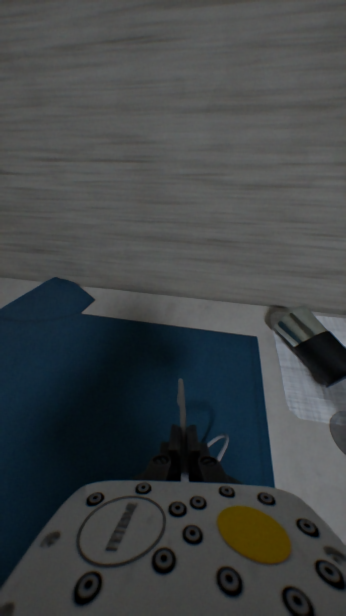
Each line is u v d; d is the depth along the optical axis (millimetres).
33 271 596
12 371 424
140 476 110
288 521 66
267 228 371
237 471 306
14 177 387
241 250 416
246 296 513
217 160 307
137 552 55
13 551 265
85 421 358
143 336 464
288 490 293
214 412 358
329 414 351
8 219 466
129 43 236
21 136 331
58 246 502
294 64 226
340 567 53
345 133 260
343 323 467
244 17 209
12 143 342
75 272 565
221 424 346
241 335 456
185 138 294
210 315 500
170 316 503
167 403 371
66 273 575
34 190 399
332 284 438
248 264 439
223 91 251
